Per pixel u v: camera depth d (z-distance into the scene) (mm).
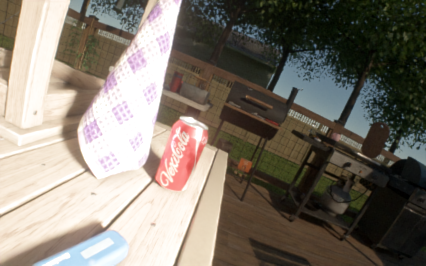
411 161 1887
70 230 175
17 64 229
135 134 281
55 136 313
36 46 225
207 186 392
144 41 261
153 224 236
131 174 319
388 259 1895
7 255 125
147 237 215
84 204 215
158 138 530
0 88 247
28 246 139
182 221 267
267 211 1967
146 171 349
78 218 193
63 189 218
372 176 1682
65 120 346
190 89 1705
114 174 298
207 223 284
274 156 6722
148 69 269
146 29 263
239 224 1565
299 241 1654
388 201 2011
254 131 1904
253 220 1706
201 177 421
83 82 585
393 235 1845
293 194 2204
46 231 160
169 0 268
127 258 178
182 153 299
